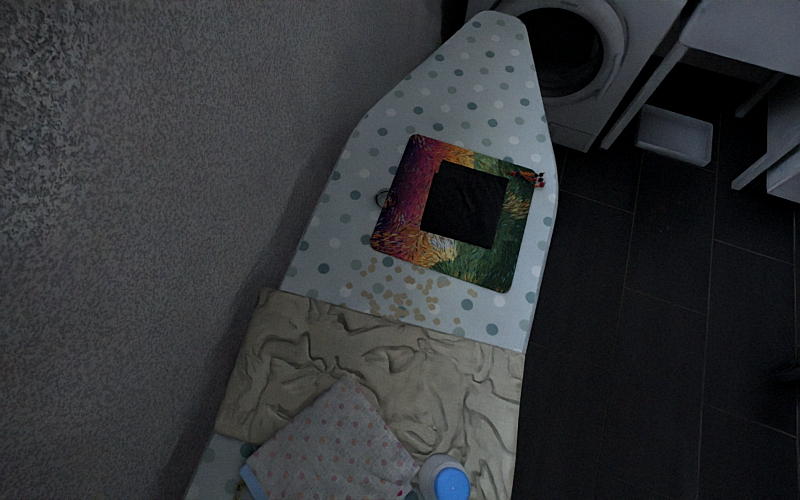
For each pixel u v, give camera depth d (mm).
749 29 1232
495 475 569
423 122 781
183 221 463
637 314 1577
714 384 1492
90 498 451
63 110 295
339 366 616
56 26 274
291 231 777
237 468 565
